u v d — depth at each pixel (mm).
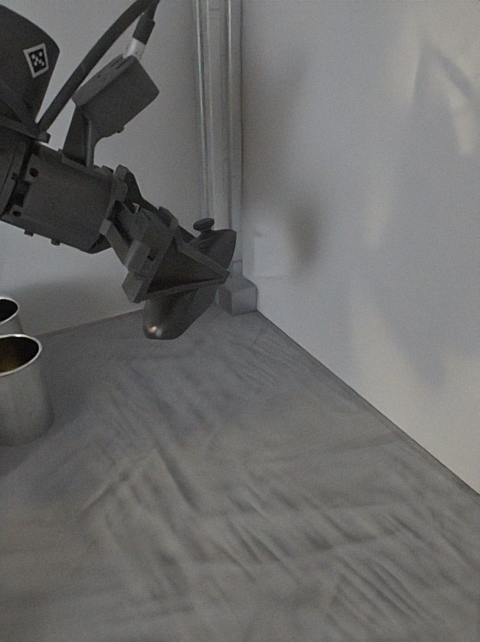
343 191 504
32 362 476
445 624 356
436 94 387
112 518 432
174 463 483
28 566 395
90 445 503
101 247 397
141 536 417
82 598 374
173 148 648
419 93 400
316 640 348
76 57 556
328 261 552
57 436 514
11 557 402
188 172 671
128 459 487
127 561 398
